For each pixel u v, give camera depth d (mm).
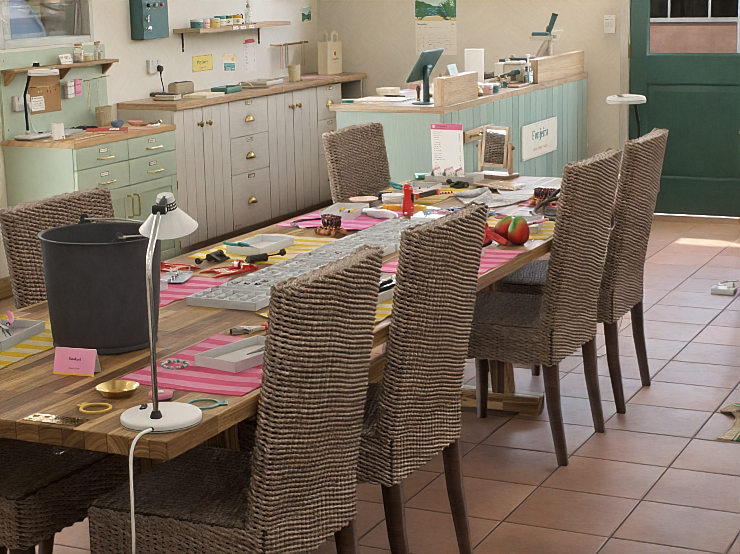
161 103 8322
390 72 10362
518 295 5308
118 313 3469
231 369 3310
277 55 10047
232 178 8886
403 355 3696
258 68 9830
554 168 9182
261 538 3162
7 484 3471
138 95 8612
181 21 8964
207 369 3339
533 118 8773
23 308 3995
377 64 10393
